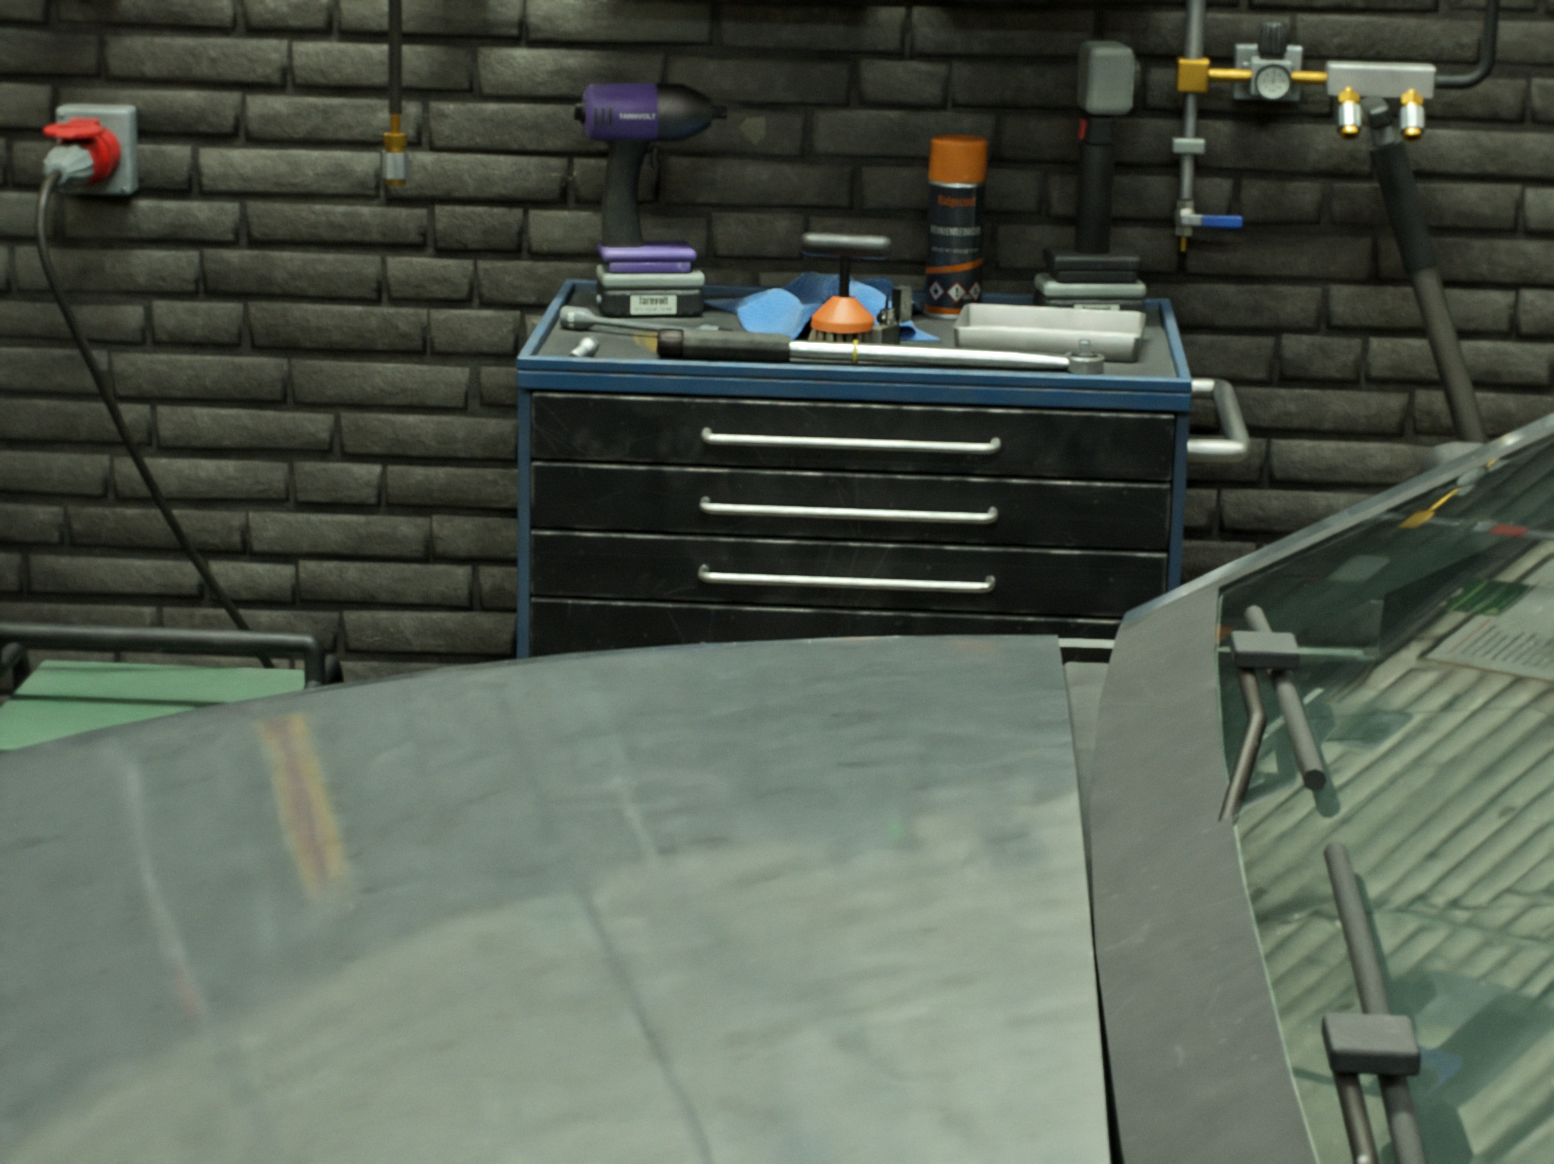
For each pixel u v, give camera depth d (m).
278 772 2.565
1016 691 2.511
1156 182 4.149
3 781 2.691
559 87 4.158
